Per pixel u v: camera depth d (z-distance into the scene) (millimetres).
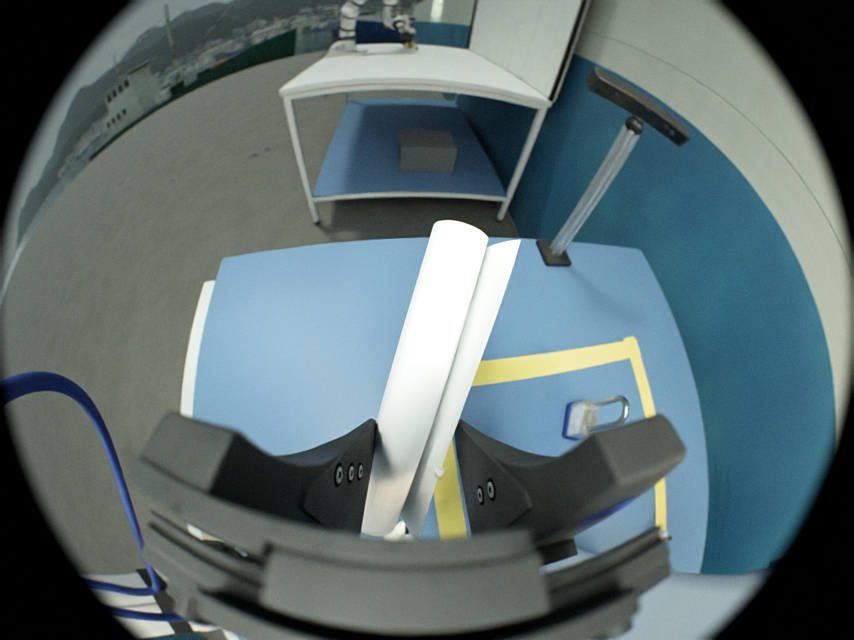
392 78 789
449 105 2196
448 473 289
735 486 229
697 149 354
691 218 461
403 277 410
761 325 256
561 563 194
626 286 462
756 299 271
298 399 311
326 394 319
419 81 814
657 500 261
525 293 420
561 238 420
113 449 50
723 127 225
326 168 1463
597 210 892
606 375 366
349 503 78
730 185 286
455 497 275
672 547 203
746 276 299
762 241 227
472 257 129
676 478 277
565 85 822
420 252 436
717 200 348
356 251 425
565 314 410
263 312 360
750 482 180
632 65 421
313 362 336
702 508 231
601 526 251
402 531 233
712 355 427
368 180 1419
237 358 323
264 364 325
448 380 150
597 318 414
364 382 332
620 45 408
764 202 188
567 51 613
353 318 371
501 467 66
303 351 341
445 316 127
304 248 420
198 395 287
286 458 58
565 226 403
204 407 281
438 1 2471
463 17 1628
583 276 455
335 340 353
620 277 471
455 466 294
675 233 537
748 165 199
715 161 308
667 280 599
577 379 359
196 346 322
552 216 1228
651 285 479
